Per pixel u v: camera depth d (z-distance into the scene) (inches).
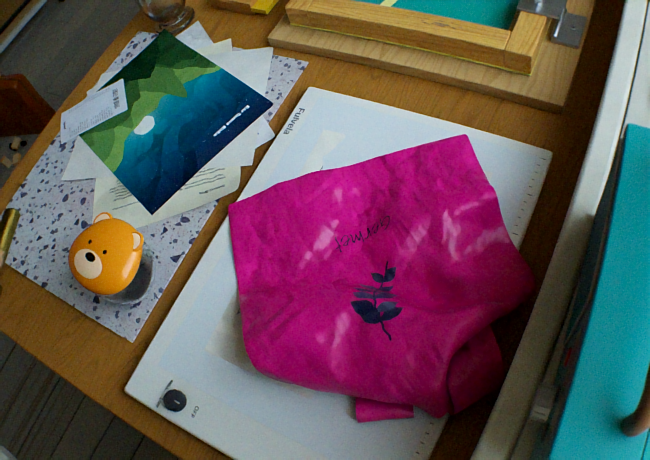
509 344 21.07
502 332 21.36
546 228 22.87
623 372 11.09
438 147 24.82
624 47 20.98
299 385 20.78
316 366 20.06
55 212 30.00
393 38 28.31
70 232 29.01
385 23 27.68
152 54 34.11
